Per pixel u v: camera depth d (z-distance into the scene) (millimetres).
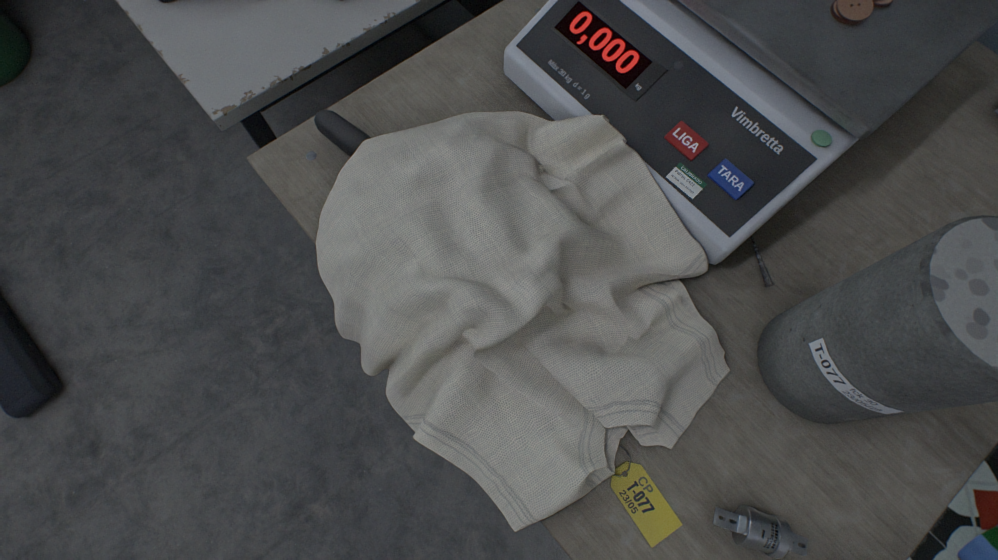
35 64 1626
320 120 474
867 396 333
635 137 452
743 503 395
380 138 456
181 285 1375
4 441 1227
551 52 480
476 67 540
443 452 403
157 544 1157
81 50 1649
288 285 1381
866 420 419
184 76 690
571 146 468
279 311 1355
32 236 1417
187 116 1567
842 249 473
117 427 1244
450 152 426
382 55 1666
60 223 1433
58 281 1372
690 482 400
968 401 287
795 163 412
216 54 705
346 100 522
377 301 419
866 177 501
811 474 403
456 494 1205
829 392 360
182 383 1284
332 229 437
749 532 362
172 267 1393
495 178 430
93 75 1615
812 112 419
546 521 388
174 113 1570
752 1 424
